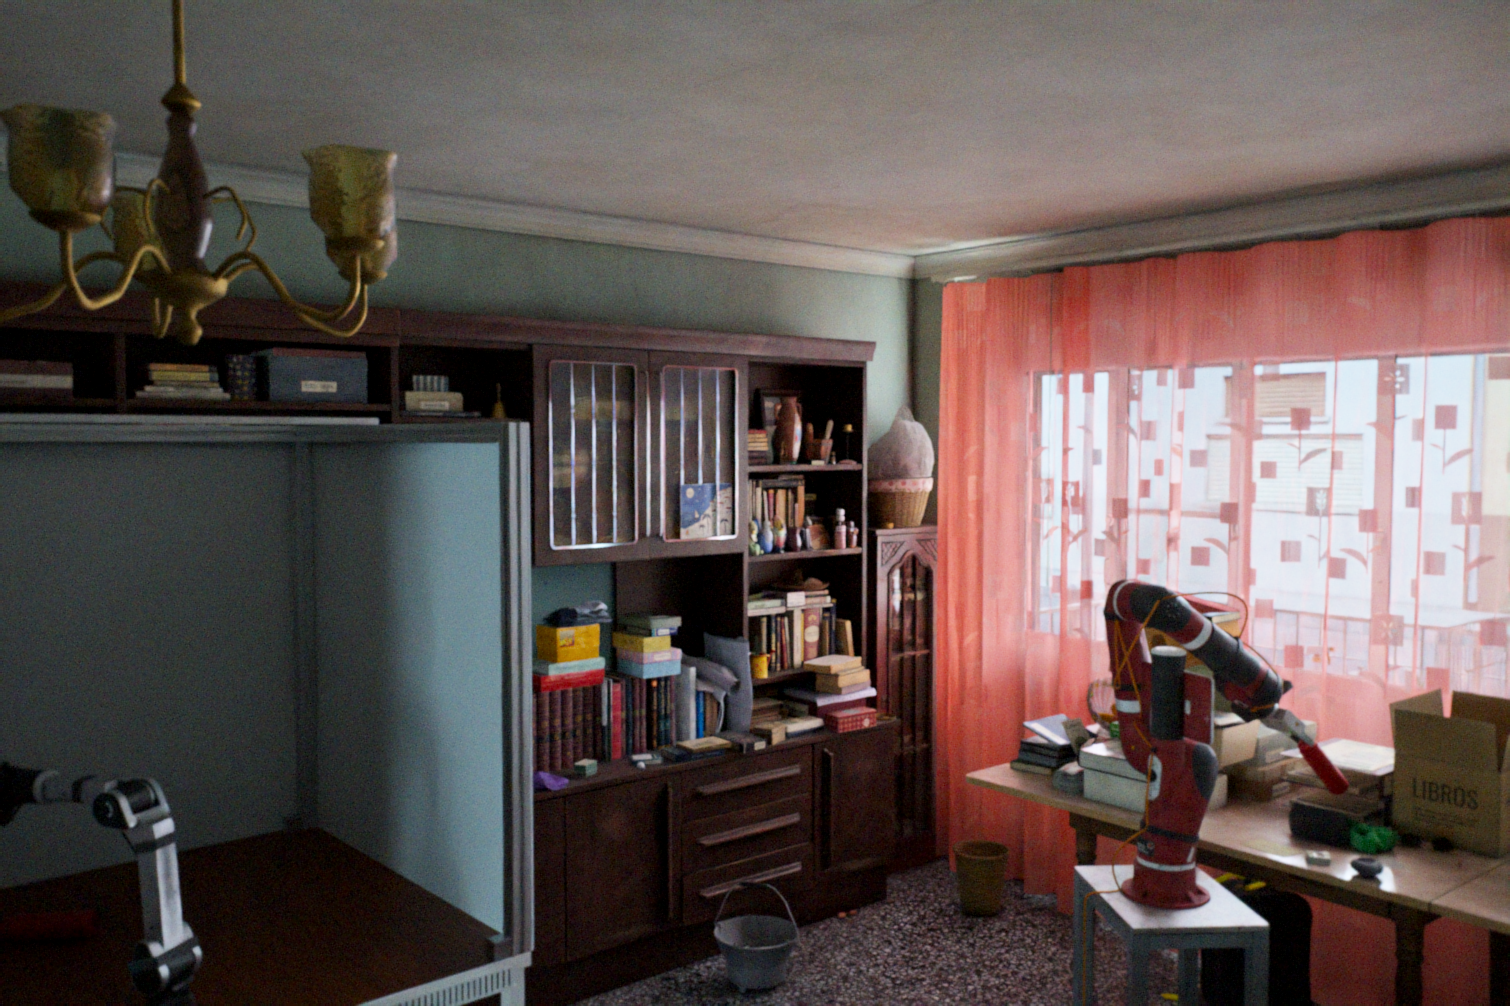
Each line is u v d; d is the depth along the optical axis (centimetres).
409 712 290.5
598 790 406.0
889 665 519.1
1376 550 413.3
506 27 241.1
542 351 404.0
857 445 501.9
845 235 487.5
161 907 212.2
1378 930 394.5
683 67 266.6
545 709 413.4
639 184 389.4
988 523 500.6
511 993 251.5
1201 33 245.4
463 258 417.5
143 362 355.2
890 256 533.9
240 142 336.0
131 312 326.6
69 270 139.4
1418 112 306.5
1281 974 395.8
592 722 426.0
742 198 412.0
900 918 478.8
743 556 463.0
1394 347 386.1
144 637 307.1
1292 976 395.2
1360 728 391.2
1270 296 406.7
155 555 307.9
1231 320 426.4
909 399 555.4
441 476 274.7
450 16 235.0
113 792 211.1
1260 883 397.4
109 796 210.9
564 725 418.2
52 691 294.6
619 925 413.4
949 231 478.5
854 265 527.9
